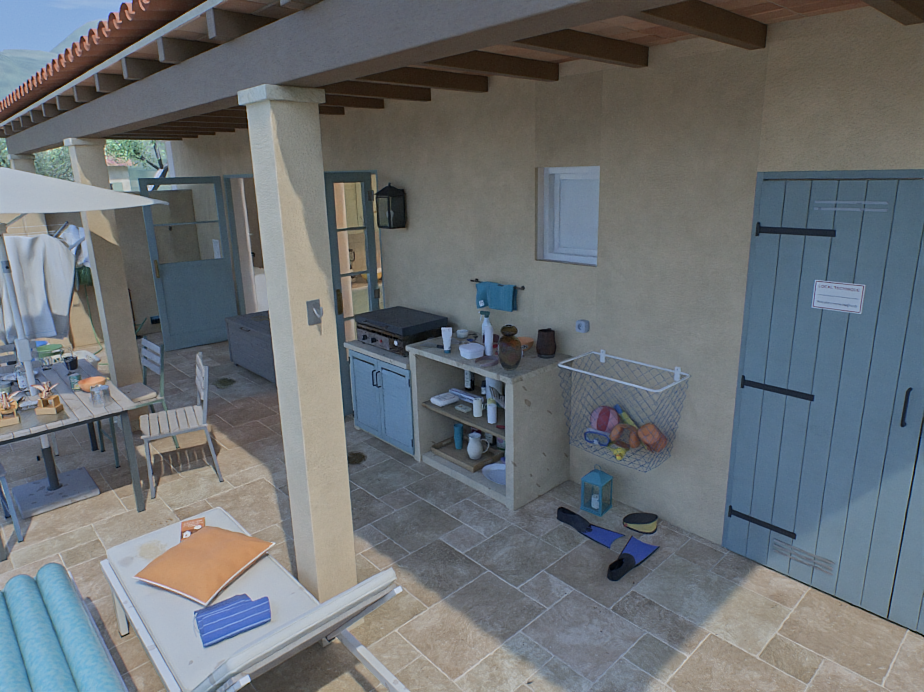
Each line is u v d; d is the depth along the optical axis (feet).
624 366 11.943
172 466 14.718
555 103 11.962
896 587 9.001
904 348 8.352
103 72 11.502
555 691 8.099
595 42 9.326
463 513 12.375
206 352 24.275
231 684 5.376
